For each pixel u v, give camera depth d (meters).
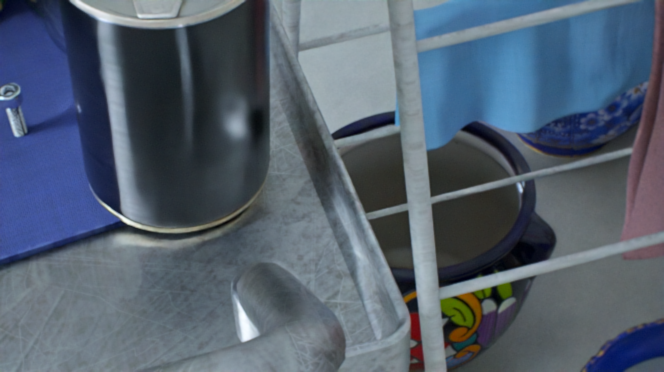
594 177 1.640
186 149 0.461
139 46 0.424
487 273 1.297
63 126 0.540
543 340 1.475
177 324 0.468
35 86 0.559
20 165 0.526
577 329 1.482
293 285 0.400
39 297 0.482
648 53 1.049
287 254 0.486
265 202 0.506
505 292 1.317
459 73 1.013
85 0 0.430
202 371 0.329
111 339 0.466
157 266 0.488
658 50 0.766
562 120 1.539
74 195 0.512
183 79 0.435
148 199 0.481
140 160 0.466
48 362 0.461
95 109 0.459
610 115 1.529
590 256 0.799
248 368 0.330
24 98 0.554
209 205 0.486
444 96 1.016
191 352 0.459
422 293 0.782
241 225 0.498
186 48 0.426
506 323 1.363
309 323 0.348
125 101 0.446
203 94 0.444
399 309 0.439
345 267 0.480
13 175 0.522
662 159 0.801
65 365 0.460
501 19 0.983
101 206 0.507
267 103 0.482
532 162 1.667
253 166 0.490
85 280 0.486
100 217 0.503
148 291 0.480
